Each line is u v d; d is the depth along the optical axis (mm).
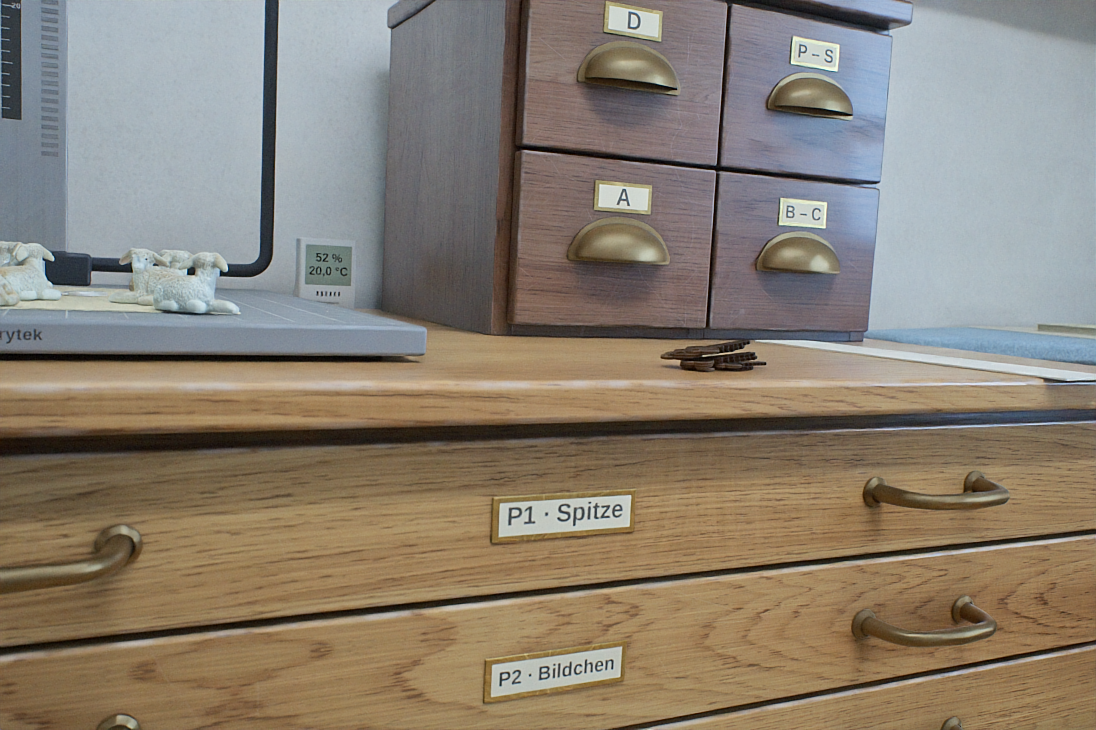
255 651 498
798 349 870
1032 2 1648
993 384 681
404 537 526
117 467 460
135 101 1076
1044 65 1678
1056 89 1697
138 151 1083
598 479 574
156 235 1100
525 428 572
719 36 894
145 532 469
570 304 859
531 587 564
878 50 976
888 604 689
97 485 457
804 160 952
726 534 620
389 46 1189
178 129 1098
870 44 970
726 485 615
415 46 1037
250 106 1128
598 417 547
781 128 935
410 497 525
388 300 1123
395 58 1100
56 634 457
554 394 533
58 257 900
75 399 431
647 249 857
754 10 907
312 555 505
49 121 902
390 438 529
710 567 617
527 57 816
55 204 912
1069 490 760
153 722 480
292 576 502
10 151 891
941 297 1635
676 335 935
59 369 475
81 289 814
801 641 658
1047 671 773
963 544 731
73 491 453
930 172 1593
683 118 887
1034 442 736
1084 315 1796
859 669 684
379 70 1187
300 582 504
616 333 906
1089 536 778
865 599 679
